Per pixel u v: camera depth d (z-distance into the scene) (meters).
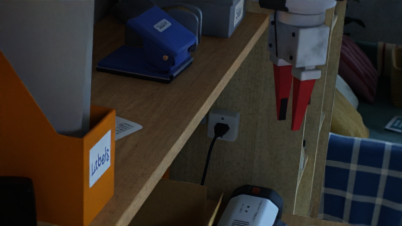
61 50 0.881
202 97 1.257
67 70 0.884
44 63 0.889
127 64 1.331
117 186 0.976
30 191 0.831
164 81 1.300
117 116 1.159
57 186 0.866
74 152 0.844
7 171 0.877
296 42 1.025
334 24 2.562
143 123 1.152
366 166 2.859
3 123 0.856
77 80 0.884
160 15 1.352
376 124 3.517
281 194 1.917
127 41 1.463
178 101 1.236
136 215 1.498
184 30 1.359
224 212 1.767
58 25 0.876
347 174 2.883
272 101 1.839
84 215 0.872
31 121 0.845
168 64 1.290
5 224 0.831
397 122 3.522
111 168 0.934
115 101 1.220
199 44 1.497
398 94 3.685
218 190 1.955
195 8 1.466
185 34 1.350
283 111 1.118
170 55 1.284
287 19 1.027
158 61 1.294
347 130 3.092
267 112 1.851
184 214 1.477
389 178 2.855
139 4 1.338
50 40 0.882
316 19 1.026
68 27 0.874
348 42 3.875
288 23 1.028
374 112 3.640
